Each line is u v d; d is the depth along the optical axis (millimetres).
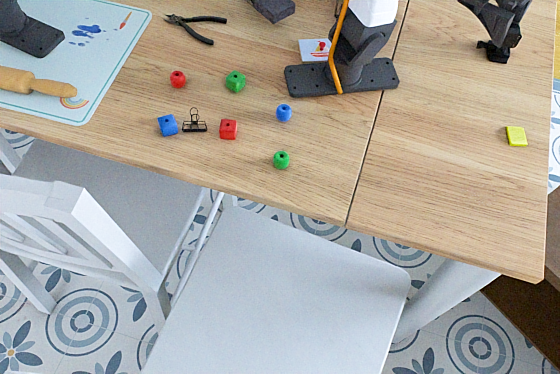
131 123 833
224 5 992
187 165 798
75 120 827
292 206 772
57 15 948
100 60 897
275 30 964
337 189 791
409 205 784
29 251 927
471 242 758
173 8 979
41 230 1038
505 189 810
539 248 759
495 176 821
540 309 1317
